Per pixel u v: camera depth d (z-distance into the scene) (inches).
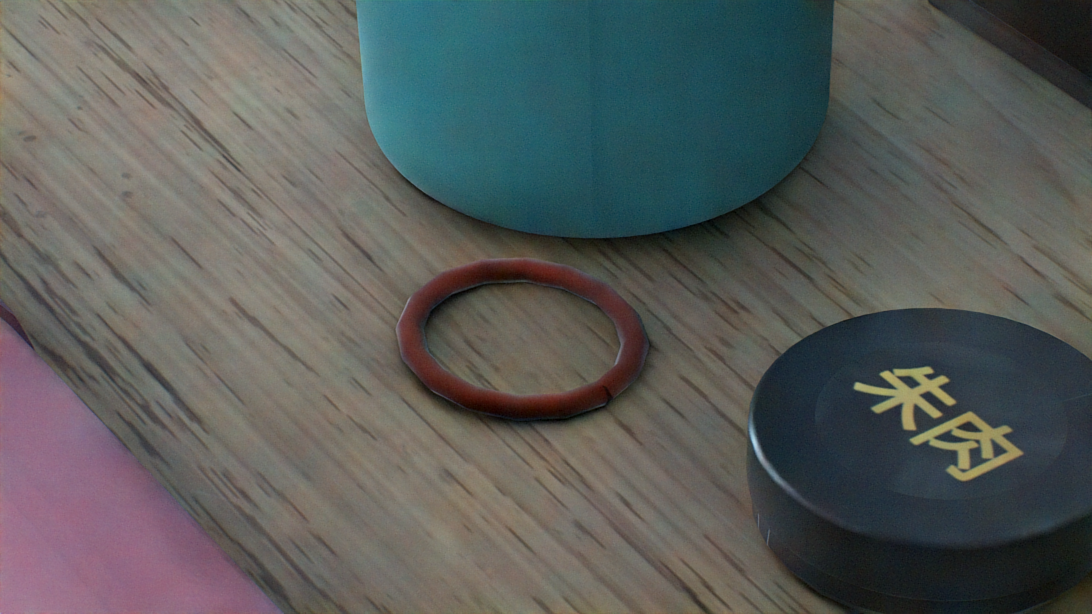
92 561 12.13
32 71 18.40
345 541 14.90
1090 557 14.40
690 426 15.56
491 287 16.55
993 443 14.41
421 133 16.58
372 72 16.82
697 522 14.96
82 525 12.38
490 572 14.70
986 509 14.04
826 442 14.44
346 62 18.41
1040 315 16.25
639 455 15.38
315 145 17.69
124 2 19.02
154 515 12.60
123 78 18.31
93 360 16.10
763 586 14.58
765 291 16.47
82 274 16.72
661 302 16.41
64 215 17.18
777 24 16.05
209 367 16.03
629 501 15.10
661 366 15.96
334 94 18.13
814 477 14.25
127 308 16.46
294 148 17.67
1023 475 14.22
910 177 17.31
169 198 17.29
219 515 15.08
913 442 14.43
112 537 12.34
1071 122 17.73
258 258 16.81
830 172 17.37
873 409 14.64
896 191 17.20
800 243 16.82
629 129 16.05
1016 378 14.81
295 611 14.50
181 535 12.54
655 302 16.41
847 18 18.70
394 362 16.04
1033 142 17.57
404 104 16.57
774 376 14.87
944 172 17.35
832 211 17.06
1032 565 14.05
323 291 16.55
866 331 15.14
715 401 15.72
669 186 16.40
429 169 16.73
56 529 12.29
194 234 17.00
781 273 16.60
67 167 17.56
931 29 18.58
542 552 14.81
